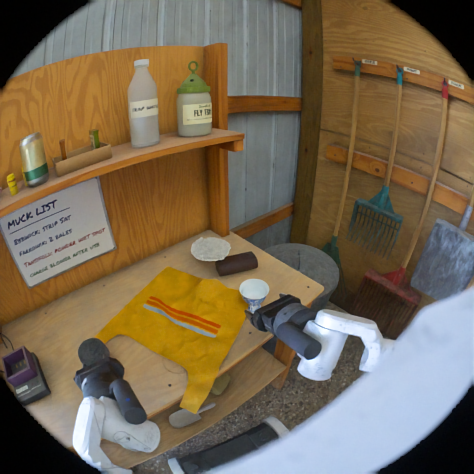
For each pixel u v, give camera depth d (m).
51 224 0.612
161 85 0.679
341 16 0.879
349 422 0.051
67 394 0.419
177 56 0.657
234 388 0.966
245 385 0.979
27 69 0.436
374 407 0.052
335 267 1.292
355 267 1.553
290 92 1.345
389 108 0.998
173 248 0.980
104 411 0.237
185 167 0.890
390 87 0.934
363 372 1.284
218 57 0.669
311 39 1.102
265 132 1.357
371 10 0.728
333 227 1.585
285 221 1.866
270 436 0.840
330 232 1.618
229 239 1.035
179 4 0.673
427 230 1.081
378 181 1.228
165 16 0.677
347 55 1.011
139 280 0.820
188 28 0.770
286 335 0.399
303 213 1.735
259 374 1.029
